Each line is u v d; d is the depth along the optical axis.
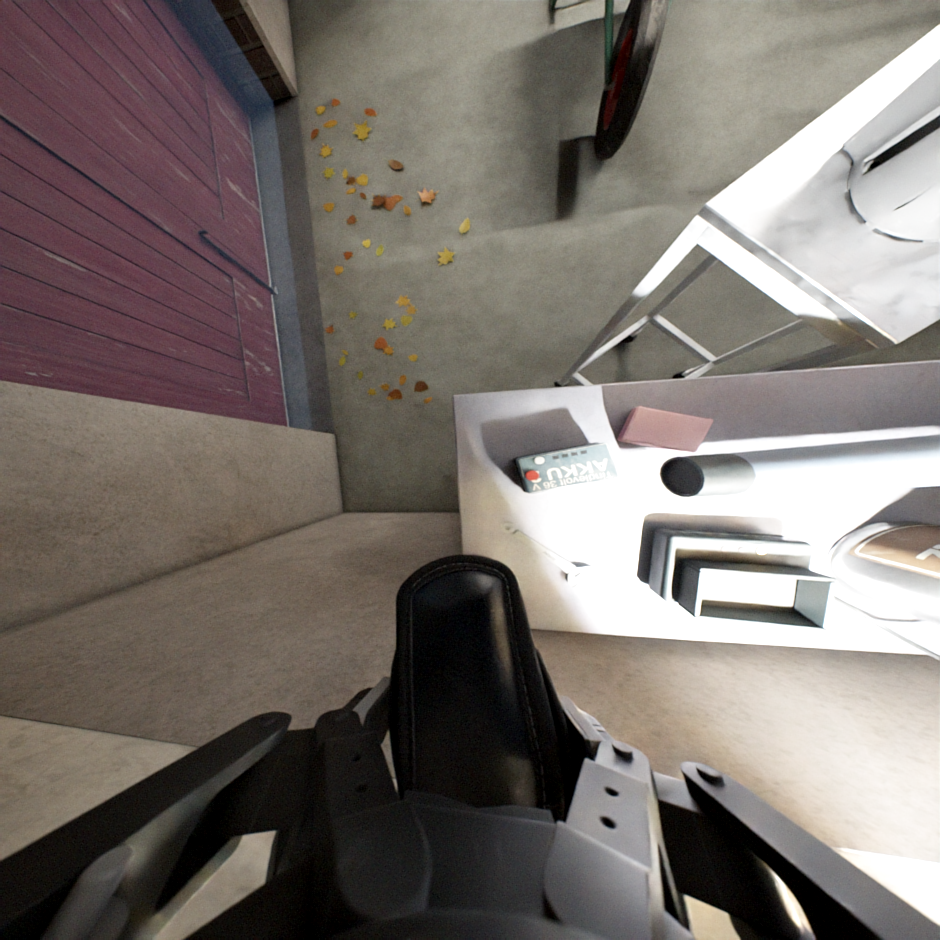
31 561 0.463
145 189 0.848
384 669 0.327
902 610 0.280
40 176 0.652
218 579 0.609
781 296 0.366
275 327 1.346
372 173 1.196
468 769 0.071
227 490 0.807
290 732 0.067
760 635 0.345
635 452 0.343
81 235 0.717
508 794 0.068
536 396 0.353
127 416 0.593
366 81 1.156
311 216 1.259
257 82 1.162
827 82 0.935
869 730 0.238
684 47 0.982
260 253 1.272
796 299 0.357
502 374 1.211
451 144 1.135
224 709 0.279
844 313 0.336
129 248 0.810
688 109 1.001
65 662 0.357
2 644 0.399
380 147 1.179
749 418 0.319
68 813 0.199
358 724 0.067
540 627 0.389
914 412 0.295
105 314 0.752
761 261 0.348
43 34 0.667
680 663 0.321
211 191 1.063
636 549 0.356
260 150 1.259
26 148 0.634
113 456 0.569
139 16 0.860
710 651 0.339
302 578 0.600
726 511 0.335
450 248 1.183
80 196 0.716
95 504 0.540
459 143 1.130
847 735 0.234
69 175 0.698
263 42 1.053
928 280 0.315
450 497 1.314
